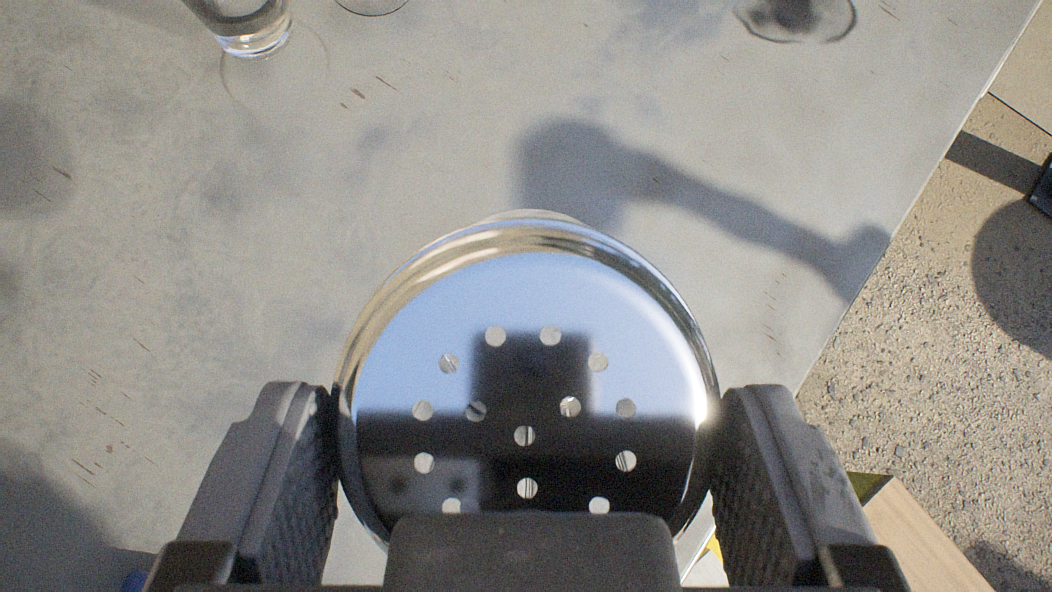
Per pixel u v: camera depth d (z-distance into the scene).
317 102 0.577
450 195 0.573
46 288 0.538
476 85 0.589
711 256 0.582
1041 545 1.483
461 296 0.153
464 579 0.087
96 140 0.558
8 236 0.542
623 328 0.153
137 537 0.516
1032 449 1.513
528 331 0.153
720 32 0.614
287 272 0.553
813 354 0.576
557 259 0.152
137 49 0.572
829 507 0.134
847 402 1.498
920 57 0.625
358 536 0.527
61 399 0.526
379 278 0.558
